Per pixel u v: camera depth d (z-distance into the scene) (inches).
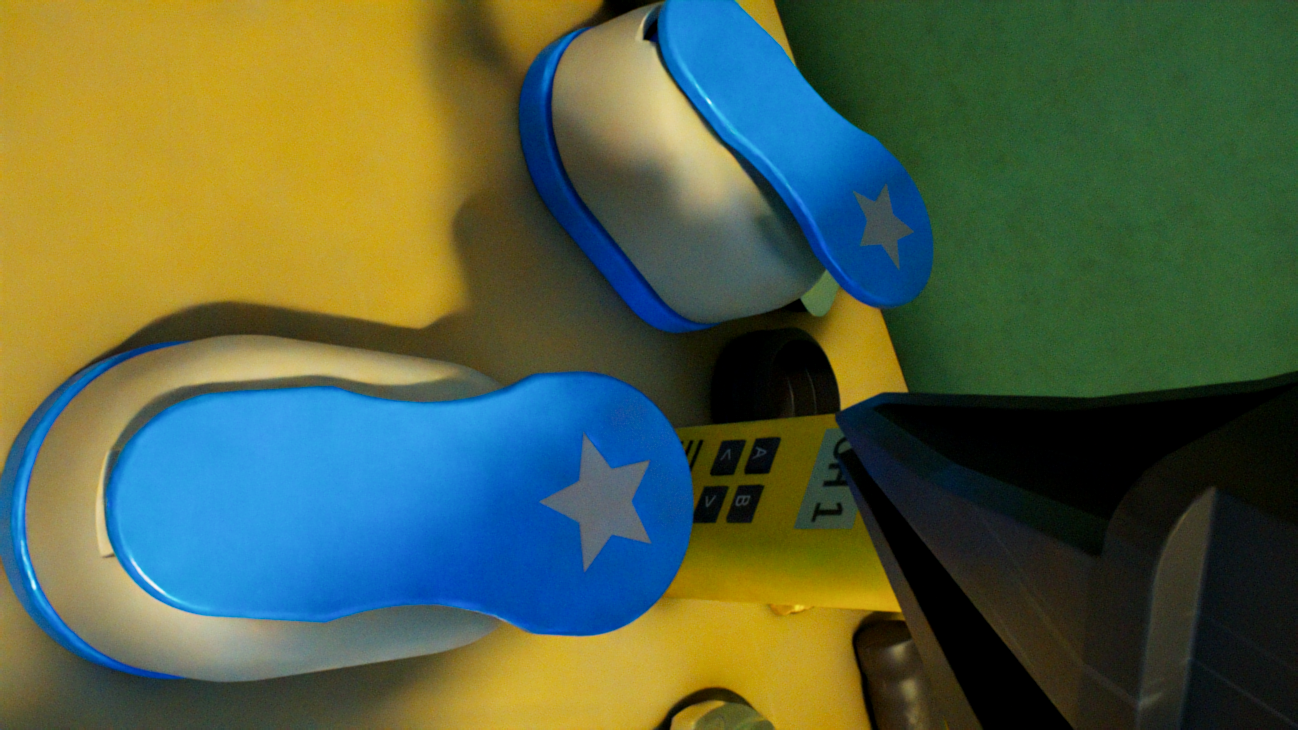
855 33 18.56
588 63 12.85
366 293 11.59
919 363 21.02
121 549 7.09
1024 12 16.73
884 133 19.13
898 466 5.37
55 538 7.93
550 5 14.17
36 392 9.04
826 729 17.31
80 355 9.33
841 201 13.20
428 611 9.04
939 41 17.75
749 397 15.43
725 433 13.56
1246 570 3.16
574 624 9.04
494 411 8.82
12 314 8.96
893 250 13.63
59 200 9.33
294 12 11.27
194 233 10.21
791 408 17.33
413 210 12.17
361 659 8.85
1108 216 17.45
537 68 13.56
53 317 9.20
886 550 5.93
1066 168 17.49
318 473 7.90
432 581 8.33
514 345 13.10
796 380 17.23
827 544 11.32
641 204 13.05
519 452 8.92
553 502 9.05
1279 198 15.83
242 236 10.58
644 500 9.61
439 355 12.24
